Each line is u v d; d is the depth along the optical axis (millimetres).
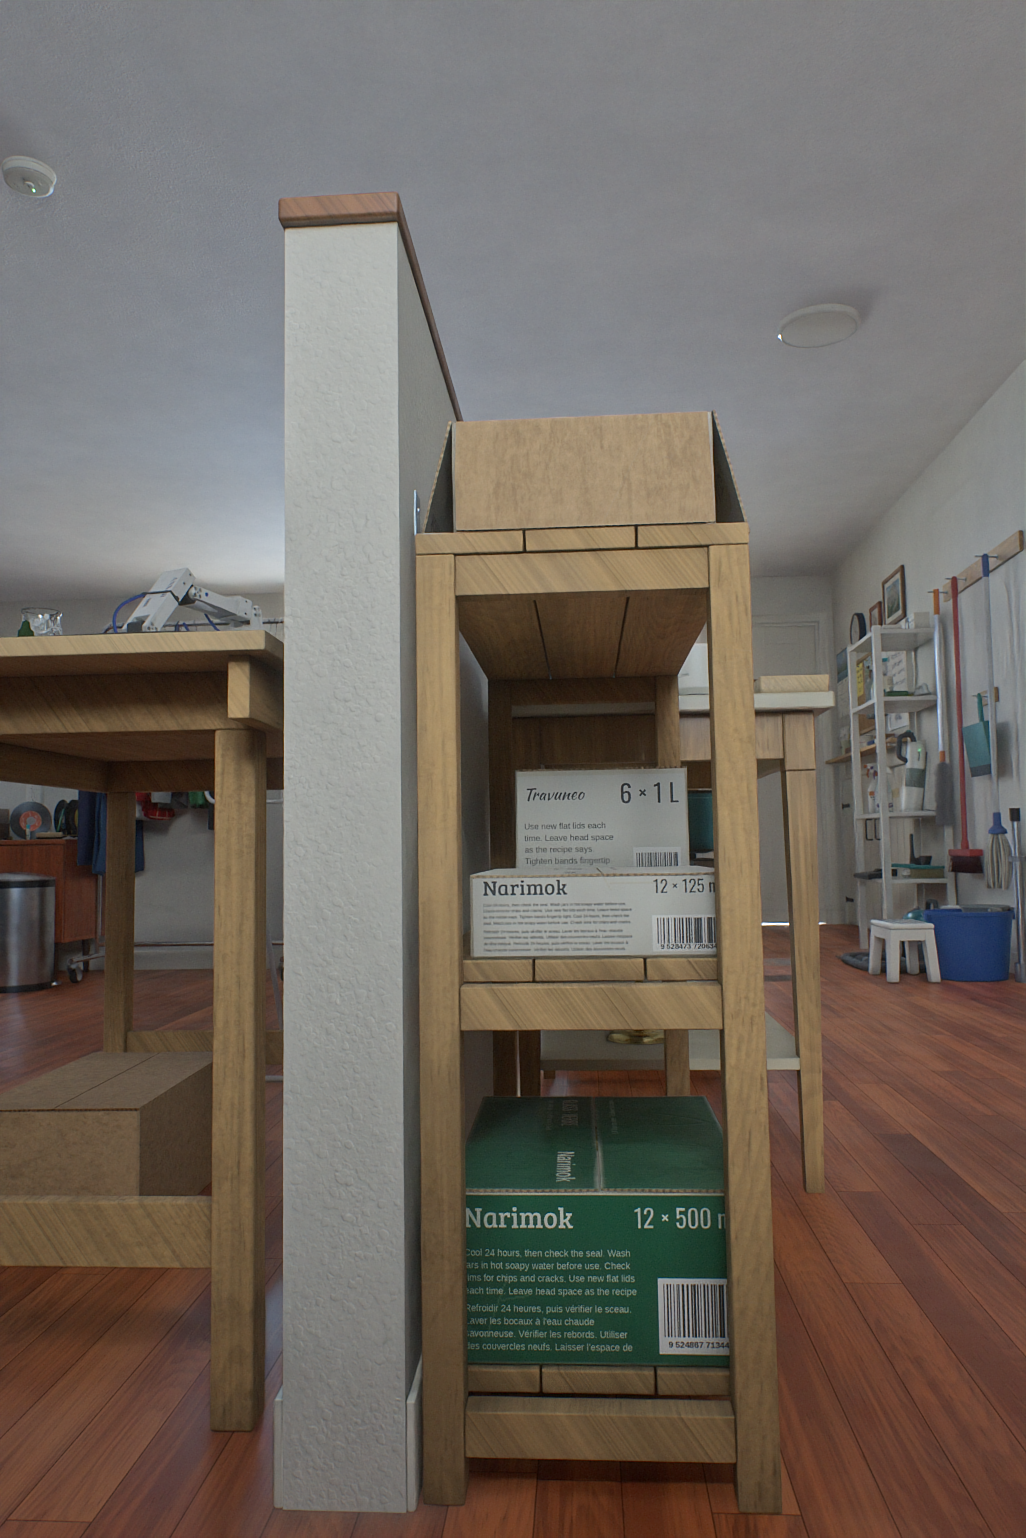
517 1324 899
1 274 3328
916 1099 2180
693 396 4311
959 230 3171
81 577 6960
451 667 908
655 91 2568
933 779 5181
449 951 888
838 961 4771
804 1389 1026
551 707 1655
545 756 1681
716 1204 897
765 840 7099
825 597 7191
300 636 908
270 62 2454
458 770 915
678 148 2778
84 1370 1087
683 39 2404
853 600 6623
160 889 4922
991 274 3420
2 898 4133
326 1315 861
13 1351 1131
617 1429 852
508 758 1588
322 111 2619
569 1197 905
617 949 920
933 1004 3458
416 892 963
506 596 922
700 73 2510
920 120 2685
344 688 902
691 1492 866
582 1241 900
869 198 3007
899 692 4988
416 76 2505
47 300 3488
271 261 3279
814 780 1646
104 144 2727
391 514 912
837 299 3561
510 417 4491
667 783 1258
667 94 2578
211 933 4889
